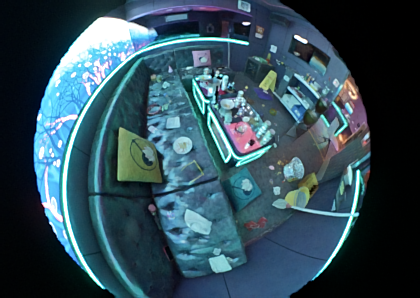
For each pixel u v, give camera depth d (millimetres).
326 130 1701
